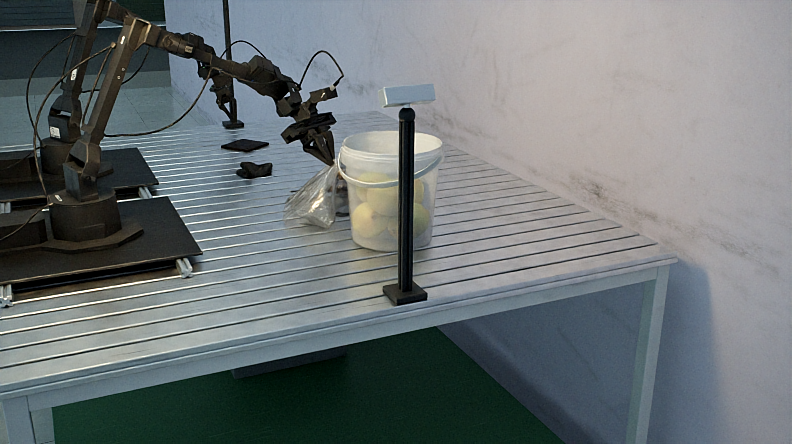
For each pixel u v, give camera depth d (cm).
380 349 242.6
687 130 162.8
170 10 745.1
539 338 225.8
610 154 186.3
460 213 180.1
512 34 217.6
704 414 169.2
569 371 214.1
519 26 214.0
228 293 138.5
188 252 149.3
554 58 201.4
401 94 124.5
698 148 160.7
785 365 147.9
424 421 206.4
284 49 419.5
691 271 167.1
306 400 215.4
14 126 626.9
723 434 164.8
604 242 163.4
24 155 194.2
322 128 176.6
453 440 198.6
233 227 171.1
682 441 176.6
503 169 231.5
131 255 147.7
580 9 189.3
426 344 245.8
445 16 251.5
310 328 128.0
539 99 210.0
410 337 250.1
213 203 185.5
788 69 138.8
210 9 578.6
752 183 149.4
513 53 218.5
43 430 240.1
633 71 175.3
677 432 177.7
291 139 172.2
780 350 148.5
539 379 228.7
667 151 168.9
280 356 127.9
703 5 154.5
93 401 214.0
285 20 410.9
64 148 192.6
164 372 120.1
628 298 187.3
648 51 170.1
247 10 480.2
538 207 184.6
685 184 165.3
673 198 169.1
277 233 166.9
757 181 148.2
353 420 206.6
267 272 147.3
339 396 217.4
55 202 150.9
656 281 160.0
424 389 221.1
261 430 202.0
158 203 176.8
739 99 149.5
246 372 226.1
